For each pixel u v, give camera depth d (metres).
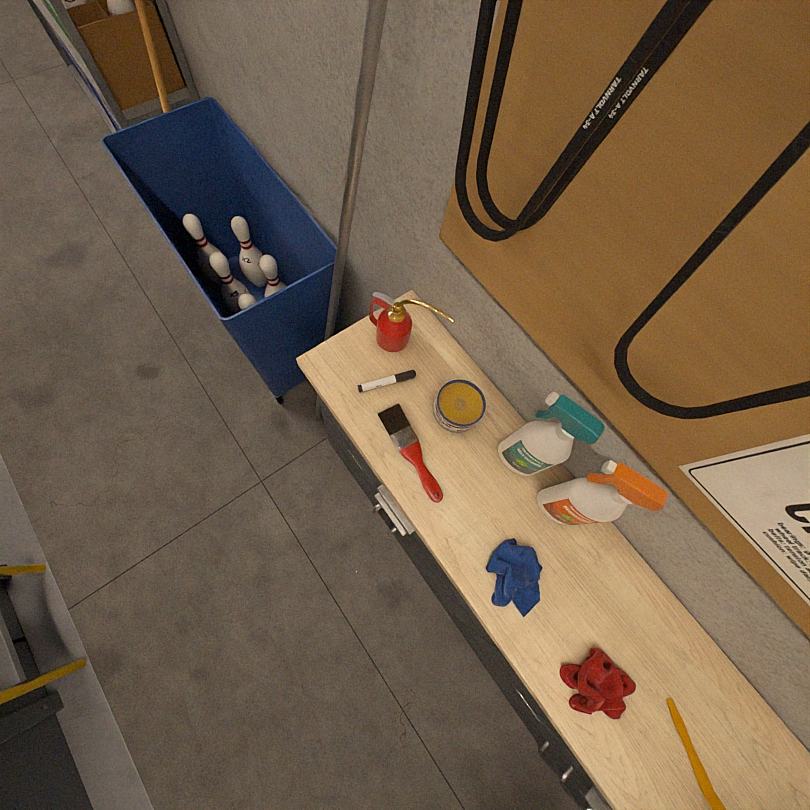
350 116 0.777
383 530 1.615
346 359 0.872
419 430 0.826
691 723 0.675
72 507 1.573
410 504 0.773
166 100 1.382
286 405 1.774
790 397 0.346
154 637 1.439
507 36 0.393
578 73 0.387
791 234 0.322
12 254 1.957
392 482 0.785
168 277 1.966
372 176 0.830
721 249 0.368
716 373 0.436
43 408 1.703
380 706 1.409
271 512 1.613
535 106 0.441
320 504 1.635
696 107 0.328
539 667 0.690
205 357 1.830
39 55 2.461
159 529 1.565
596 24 0.354
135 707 1.365
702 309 0.411
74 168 2.168
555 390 0.714
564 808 1.341
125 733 1.339
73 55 1.568
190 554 1.541
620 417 0.593
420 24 0.527
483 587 0.729
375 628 1.492
